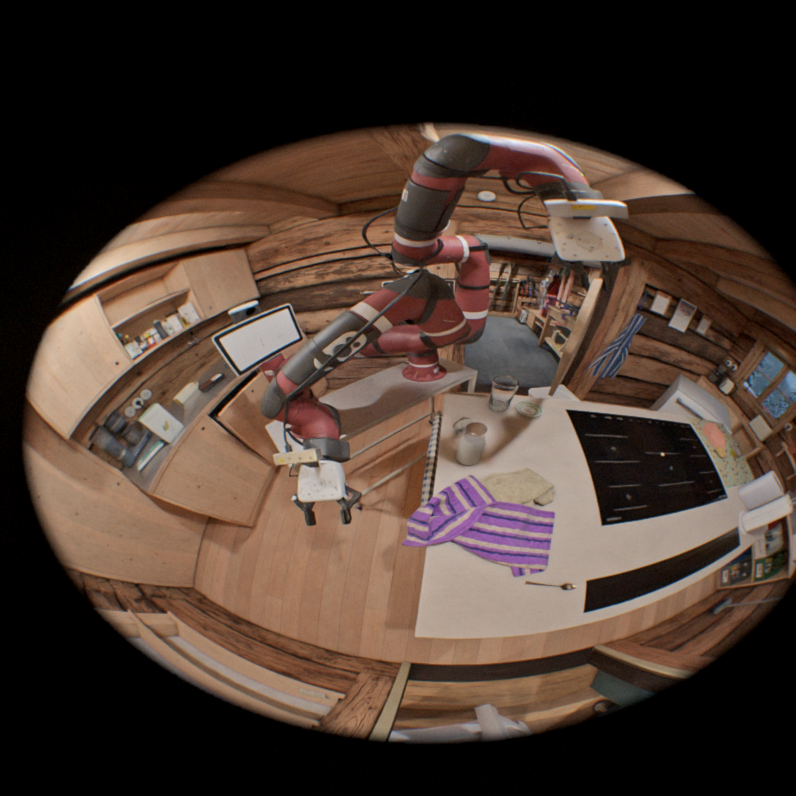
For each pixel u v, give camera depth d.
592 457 0.587
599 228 0.103
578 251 0.161
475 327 0.668
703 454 0.555
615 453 0.593
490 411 0.729
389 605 0.875
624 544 0.384
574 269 0.206
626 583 0.299
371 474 1.534
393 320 0.344
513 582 0.358
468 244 0.328
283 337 0.502
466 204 0.548
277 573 0.952
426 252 0.322
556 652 0.500
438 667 0.500
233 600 0.696
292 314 0.480
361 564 1.071
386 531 1.238
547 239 0.715
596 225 0.100
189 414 0.784
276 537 1.147
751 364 0.651
